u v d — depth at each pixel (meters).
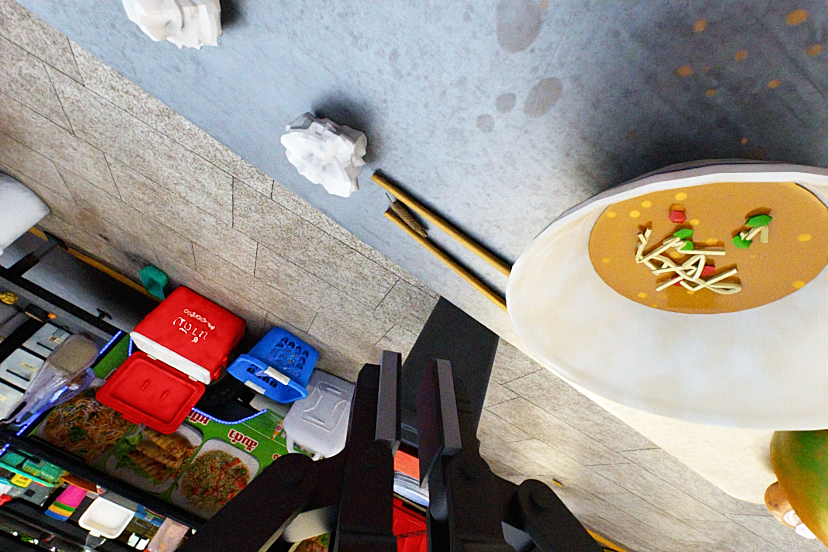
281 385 2.359
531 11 0.153
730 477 0.376
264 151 0.271
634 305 0.222
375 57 0.190
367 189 0.261
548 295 0.203
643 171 0.184
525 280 0.183
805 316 0.177
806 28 0.128
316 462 0.101
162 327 1.979
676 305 0.214
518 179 0.212
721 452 0.347
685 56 0.146
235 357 2.423
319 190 0.280
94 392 2.034
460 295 0.314
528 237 0.241
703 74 0.148
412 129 0.213
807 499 0.201
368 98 0.209
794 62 0.136
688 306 0.211
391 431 0.110
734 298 0.196
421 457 0.127
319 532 0.100
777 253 0.170
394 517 2.528
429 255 0.290
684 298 0.208
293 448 2.327
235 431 2.234
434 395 0.127
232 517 0.082
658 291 0.211
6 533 2.705
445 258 0.278
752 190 0.155
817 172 0.101
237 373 2.259
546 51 0.161
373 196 0.264
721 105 0.153
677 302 0.212
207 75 0.238
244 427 2.261
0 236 1.824
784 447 0.210
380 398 0.119
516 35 0.161
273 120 0.246
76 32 0.251
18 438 1.741
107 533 1.758
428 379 0.139
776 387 0.185
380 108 0.211
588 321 0.219
